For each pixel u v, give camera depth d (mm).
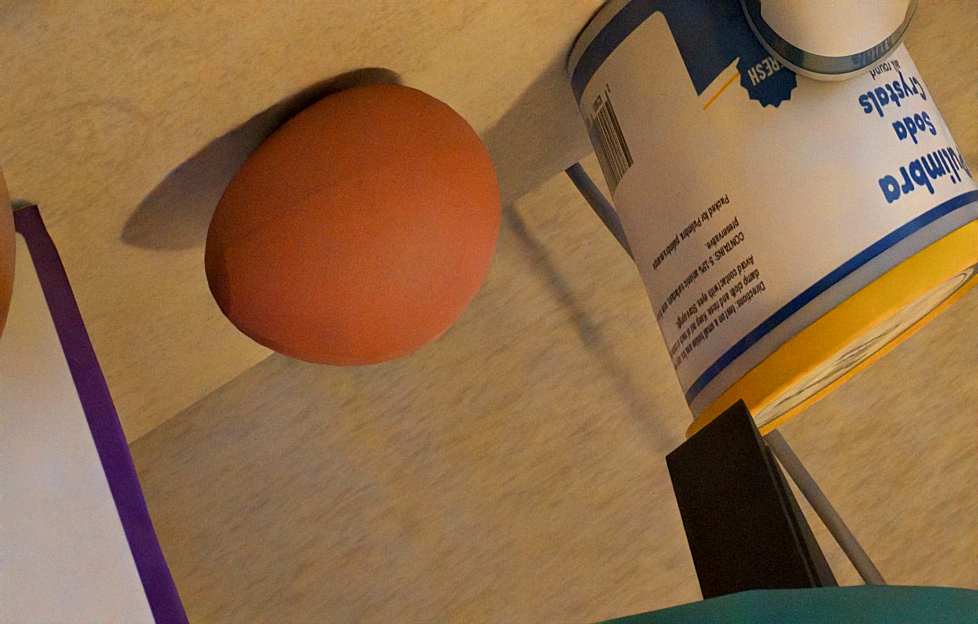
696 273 510
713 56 511
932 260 493
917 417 726
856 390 727
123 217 451
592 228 738
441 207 439
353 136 437
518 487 710
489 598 698
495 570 701
